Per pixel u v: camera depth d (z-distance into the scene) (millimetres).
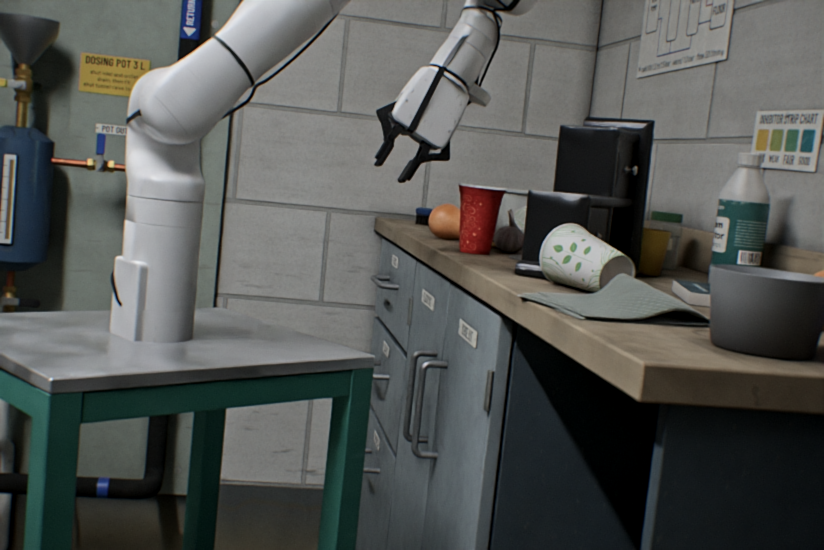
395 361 2018
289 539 2508
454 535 1398
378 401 2195
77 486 2222
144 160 1247
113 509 2431
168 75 1192
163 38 2307
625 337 916
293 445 2483
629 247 1523
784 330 874
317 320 2458
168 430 2410
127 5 2286
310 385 1234
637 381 801
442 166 2463
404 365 1911
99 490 2228
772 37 1652
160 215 1218
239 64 1225
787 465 836
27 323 1269
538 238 1385
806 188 1513
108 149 2315
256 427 2463
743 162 1502
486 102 1636
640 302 1047
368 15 2394
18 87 2133
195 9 2238
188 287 1252
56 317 1329
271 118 2385
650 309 1032
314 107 2399
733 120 1760
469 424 1368
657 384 798
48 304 2333
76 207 2318
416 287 1857
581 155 1452
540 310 1070
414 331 1838
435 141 1584
